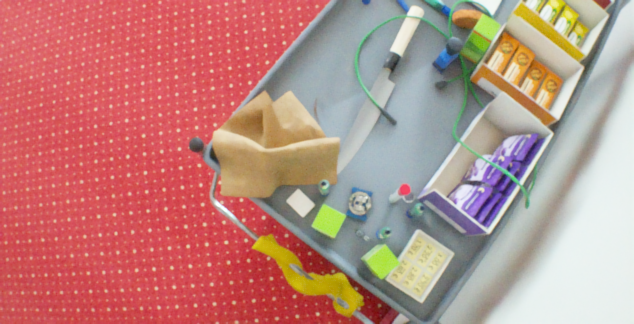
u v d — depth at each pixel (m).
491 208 0.703
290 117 0.804
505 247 0.979
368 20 0.865
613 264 0.511
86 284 1.609
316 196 0.805
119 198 1.671
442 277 0.777
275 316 1.591
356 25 0.863
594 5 0.792
